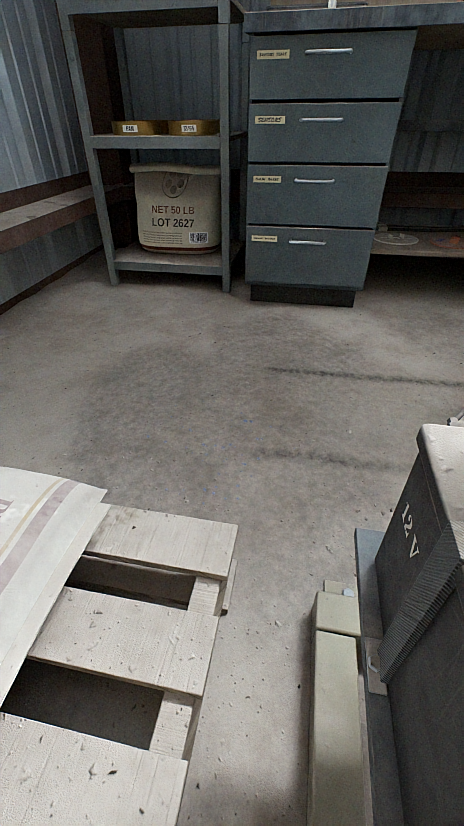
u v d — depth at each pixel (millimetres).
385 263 2142
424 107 1842
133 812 387
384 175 1321
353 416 1081
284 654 609
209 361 1326
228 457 957
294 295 1693
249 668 594
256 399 1149
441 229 1814
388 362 1311
